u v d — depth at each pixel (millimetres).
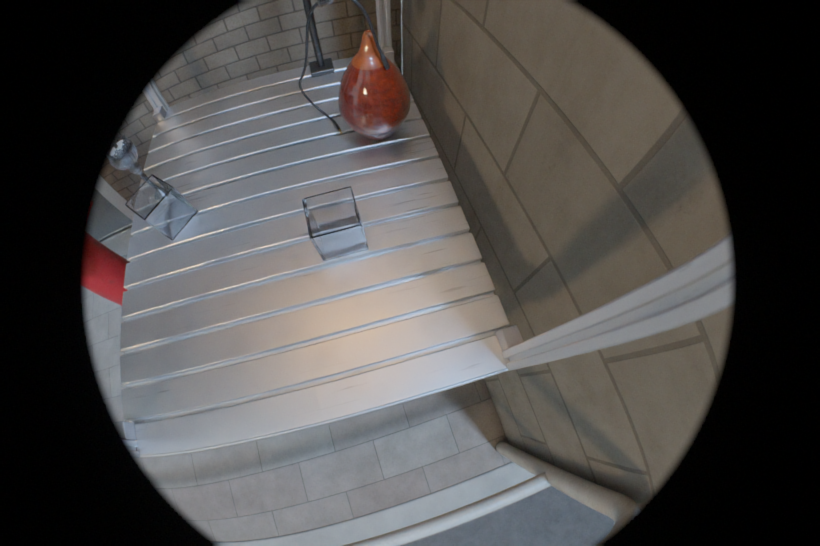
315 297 453
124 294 451
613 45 246
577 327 232
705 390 254
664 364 314
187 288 457
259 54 756
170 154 576
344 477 1002
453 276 468
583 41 282
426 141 580
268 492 972
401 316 452
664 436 327
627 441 407
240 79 802
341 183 538
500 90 477
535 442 787
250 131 595
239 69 773
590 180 357
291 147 574
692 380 274
